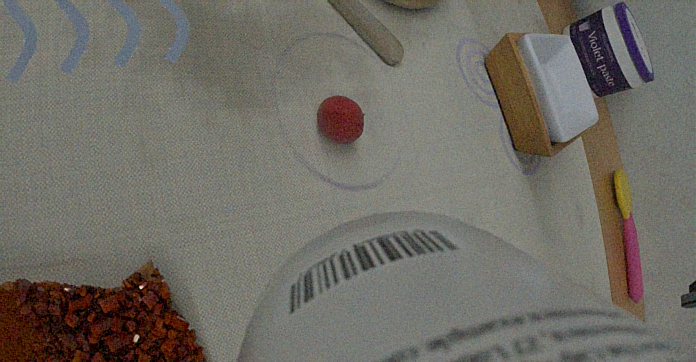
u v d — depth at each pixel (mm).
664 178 518
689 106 474
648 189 539
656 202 531
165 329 135
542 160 372
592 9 566
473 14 350
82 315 121
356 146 233
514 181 330
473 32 342
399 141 254
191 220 168
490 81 339
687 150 485
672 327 512
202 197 174
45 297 113
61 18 144
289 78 214
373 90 250
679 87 482
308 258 60
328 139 222
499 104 340
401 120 259
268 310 53
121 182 153
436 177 269
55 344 111
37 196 130
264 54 207
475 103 317
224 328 167
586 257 404
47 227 130
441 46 305
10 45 128
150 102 166
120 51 160
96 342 120
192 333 144
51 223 132
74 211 138
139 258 151
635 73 437
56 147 138
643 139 538
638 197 553
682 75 475
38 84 135
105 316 126
